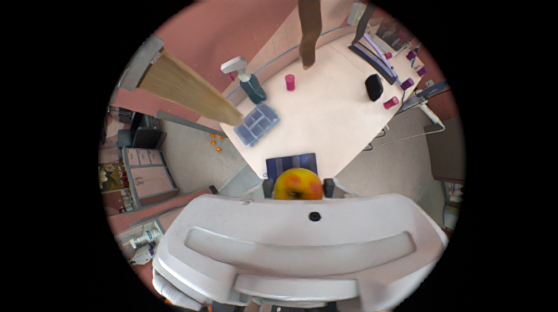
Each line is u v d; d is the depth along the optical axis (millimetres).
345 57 357
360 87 358
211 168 1403
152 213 508
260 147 418
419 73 273
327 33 296
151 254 514
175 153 1512
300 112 395
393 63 315
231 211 73
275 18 175
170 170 1547
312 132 392
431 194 961
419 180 1015
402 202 57
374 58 318
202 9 73
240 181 1348
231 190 1370
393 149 1086
